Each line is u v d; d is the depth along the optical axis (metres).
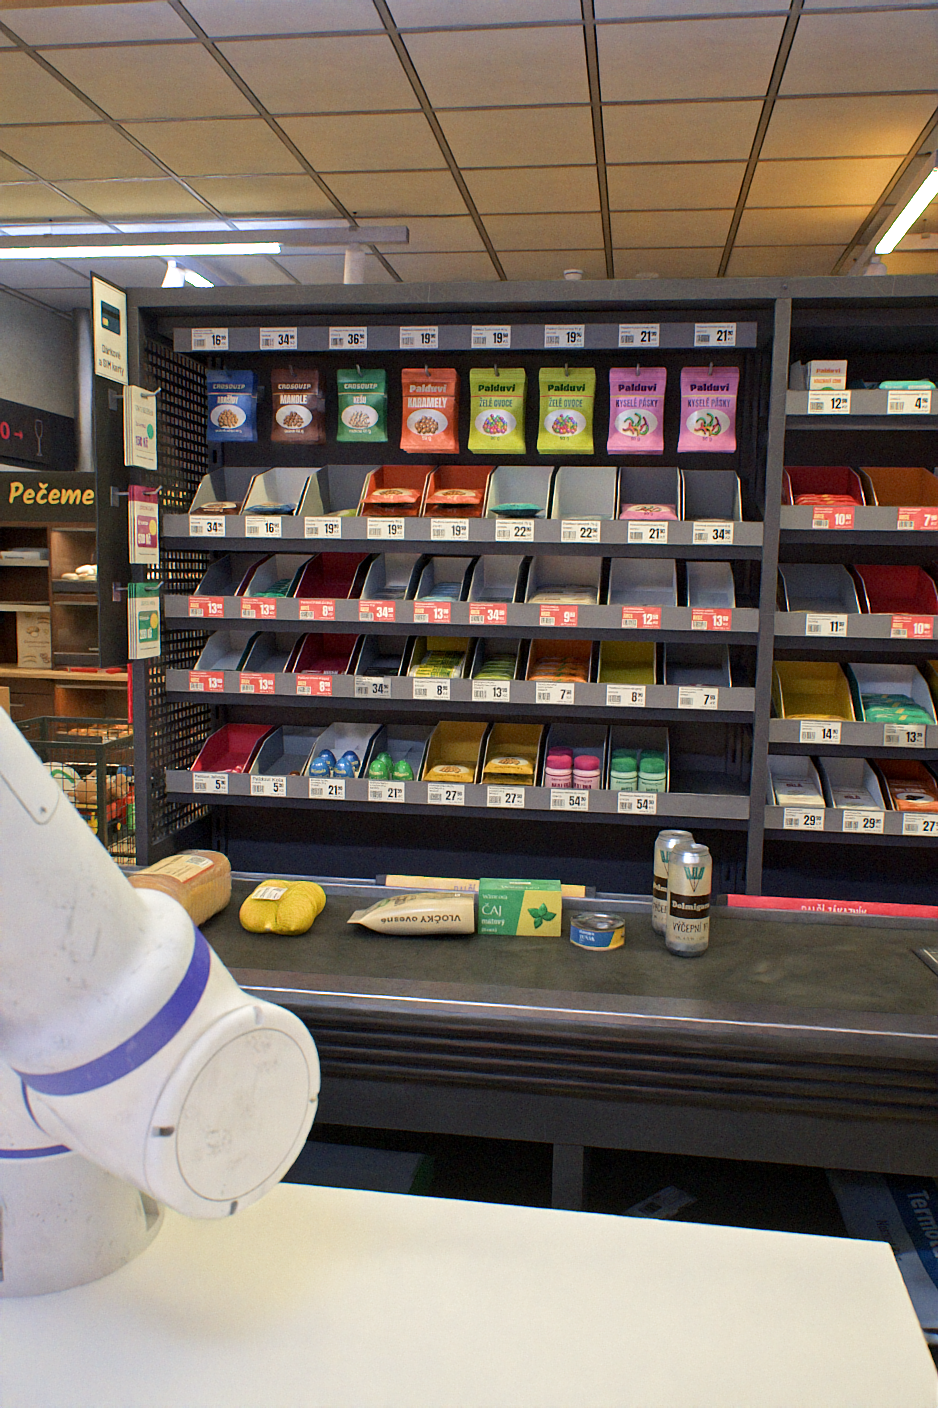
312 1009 1.500
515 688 2.124
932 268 5.976
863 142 4.271
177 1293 0.940
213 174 4.757
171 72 3.782
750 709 2.068
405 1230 1.036
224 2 3.306
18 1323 0.899
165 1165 0.780
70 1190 0.952
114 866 0.785
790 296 1.898
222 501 2.308
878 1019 1.464
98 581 1.989
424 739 2.410
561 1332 0.901
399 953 1.740
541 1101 1.479
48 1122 0.869
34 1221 0.938
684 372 2.102
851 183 4.716
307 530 2.143
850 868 2.339
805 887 2.357
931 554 2.242
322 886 2.049
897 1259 1.623
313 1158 1.897
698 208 5.075
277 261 6.089
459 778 2.186
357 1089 1.514
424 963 1.698
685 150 4.386
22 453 7.105
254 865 2.522
